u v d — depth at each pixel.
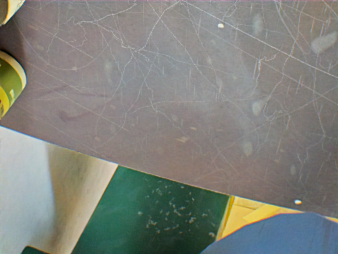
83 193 1.024
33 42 0.413
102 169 1.111
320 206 0.401
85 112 0.436
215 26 0.344
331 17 0.310
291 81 0.345
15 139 0.708
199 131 0.401
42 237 0.863
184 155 0.422
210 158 0.413
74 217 1.001
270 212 1.786
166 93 0.391
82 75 0.413
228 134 0.392
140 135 0.427
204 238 0.745
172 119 0.404
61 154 0.877
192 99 0.385
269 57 0.341
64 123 0.454
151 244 0.739
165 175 0.444
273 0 0.318
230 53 0.351
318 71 0.333
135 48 0.378
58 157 0.866
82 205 1.033
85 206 1.053
